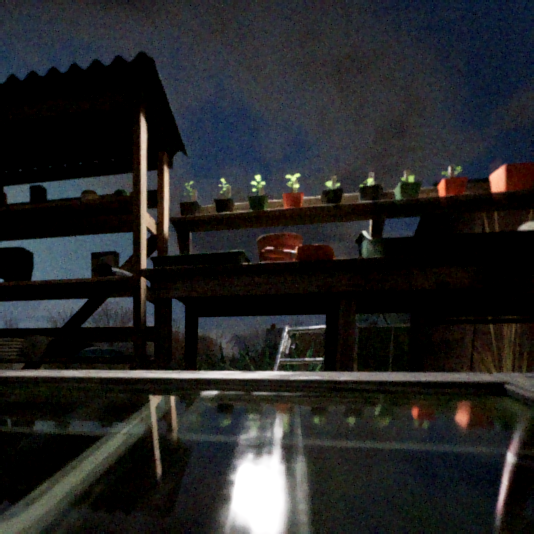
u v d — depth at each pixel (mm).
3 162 2472
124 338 2489
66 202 1997
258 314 2275
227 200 2092
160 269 1715
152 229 2211
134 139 1889
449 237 1503
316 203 2171
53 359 2101
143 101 1842
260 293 1654
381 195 2060
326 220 2086
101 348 2095
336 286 1589
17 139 2270
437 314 1934
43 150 2347
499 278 1467
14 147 2366
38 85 1912
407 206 1904
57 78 1872
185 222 2125
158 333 1787
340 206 1933
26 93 1968
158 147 2324
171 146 2288
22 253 2161
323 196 2001
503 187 1831
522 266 1448
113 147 2298
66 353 2146
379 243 1562
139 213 1920
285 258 1788
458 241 1502
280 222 2118
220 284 1685
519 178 1802
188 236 2290
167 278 1731
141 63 1776
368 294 2126
